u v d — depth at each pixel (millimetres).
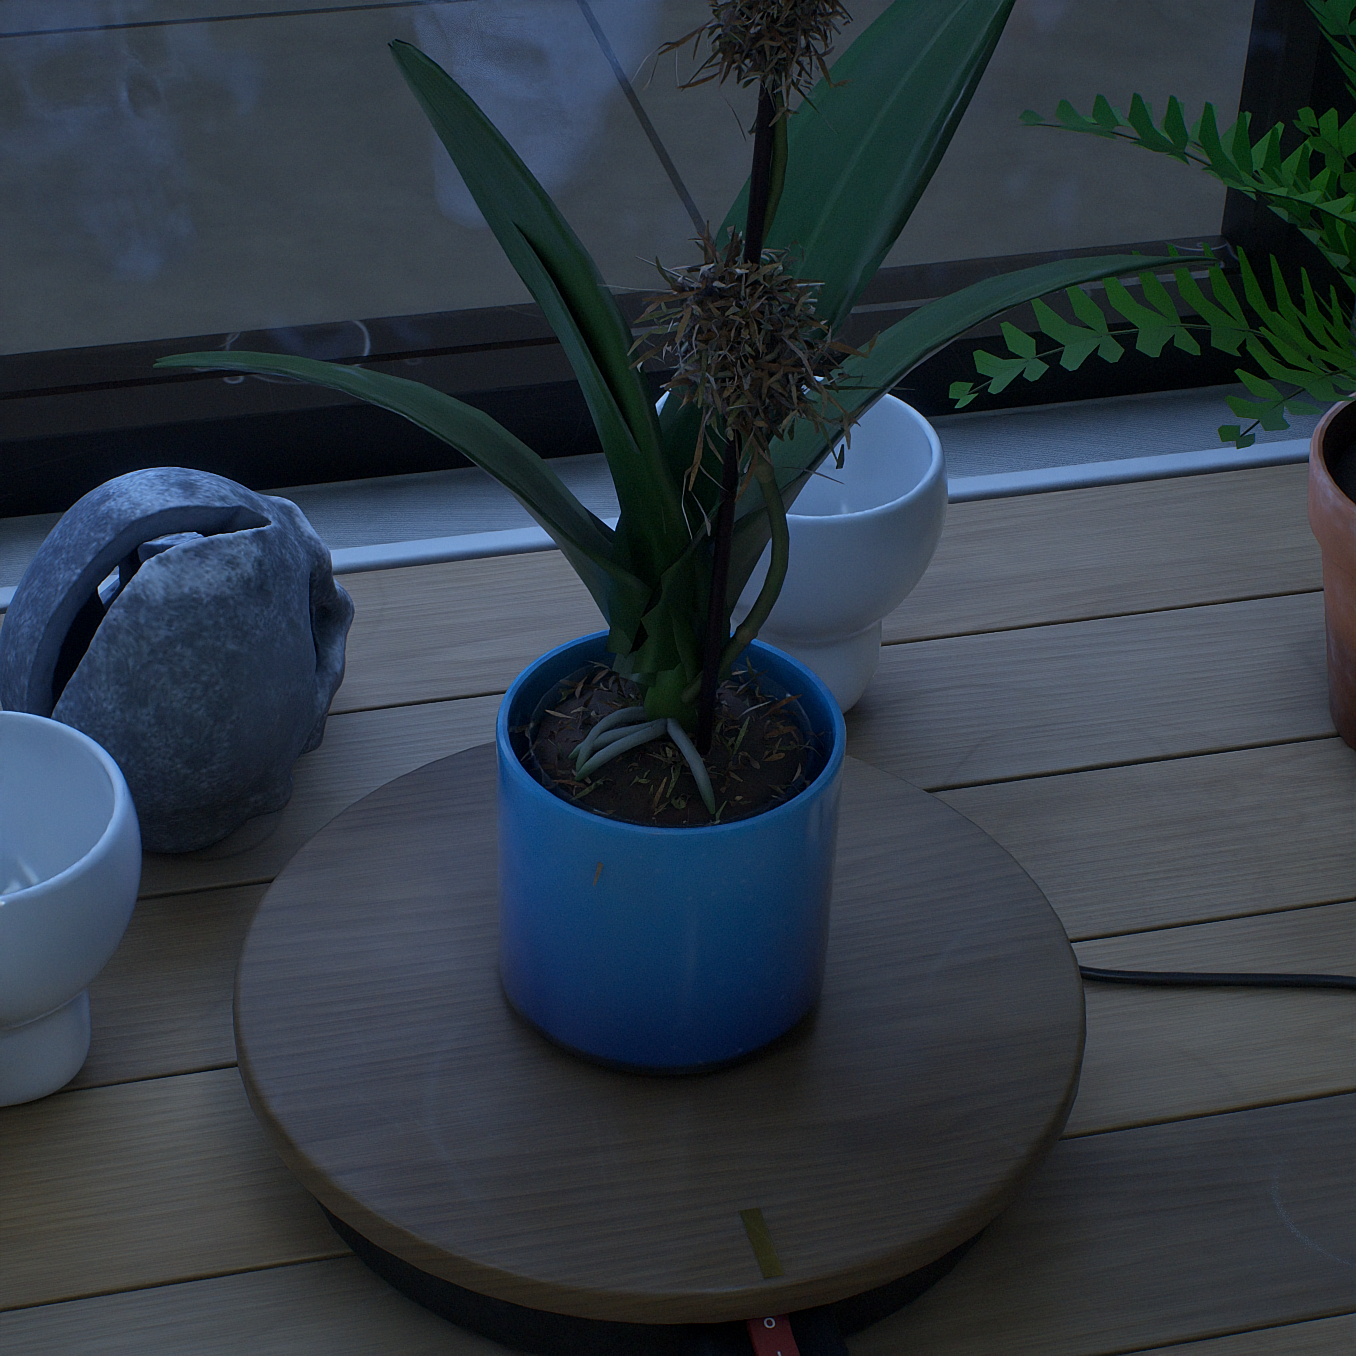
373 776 1624
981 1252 1382
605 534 1337
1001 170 3225
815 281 1212
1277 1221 1403
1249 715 1689
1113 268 1315
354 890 1439
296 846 1579
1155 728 1678
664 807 1293
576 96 3321
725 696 1347
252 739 1492
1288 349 1430
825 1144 1324
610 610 1302
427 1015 1376
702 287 1175
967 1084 1354
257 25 3425
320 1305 1346
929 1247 1291
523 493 1257
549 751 1321
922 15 1251
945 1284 1367
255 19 3436
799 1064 1361
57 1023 1401
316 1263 1364
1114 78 3396
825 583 1564
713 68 3382
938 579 1779
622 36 3434
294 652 1505
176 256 3034
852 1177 1309
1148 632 1745
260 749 1501
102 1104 1434
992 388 1488
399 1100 1335
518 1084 1345
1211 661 1726
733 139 3258
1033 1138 1331
